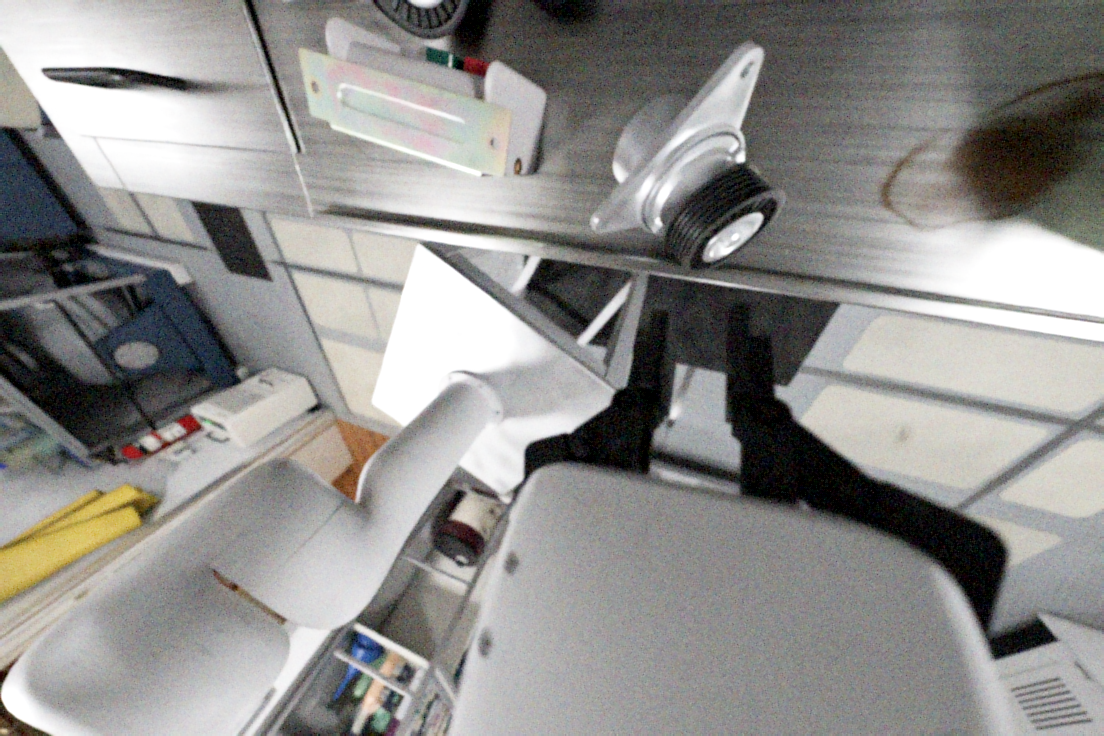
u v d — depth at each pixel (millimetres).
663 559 70
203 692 226
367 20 210
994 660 1375
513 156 190
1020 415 919
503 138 152
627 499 83
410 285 431
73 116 341
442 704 1518
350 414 2243
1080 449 914
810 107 165
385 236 1327
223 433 1863
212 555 243
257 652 256
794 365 1052
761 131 176
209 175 330
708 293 1022
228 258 1752
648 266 222
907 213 174
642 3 165
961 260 177
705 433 1321
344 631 1289
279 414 2037
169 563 228
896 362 951
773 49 159
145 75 253
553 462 116
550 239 247
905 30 143
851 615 55
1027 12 131
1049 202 155
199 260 1857
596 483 90
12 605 1244
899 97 154
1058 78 137
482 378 482
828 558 61
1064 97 138
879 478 1170
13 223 1797
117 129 329
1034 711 1184
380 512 317
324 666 1212
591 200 223
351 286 1550
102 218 1960
